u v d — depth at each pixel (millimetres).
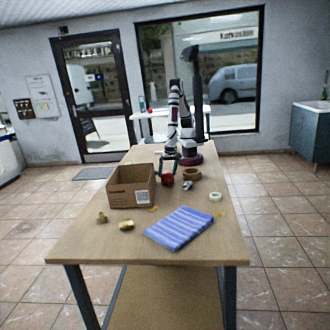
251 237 1992
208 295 1267
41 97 3828
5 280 1819
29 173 4057
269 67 3308
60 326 1427
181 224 923
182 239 833
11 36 3519
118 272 1780
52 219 2582
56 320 1467
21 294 1680
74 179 3583
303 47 3168
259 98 3568
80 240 911
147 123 3843
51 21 3379
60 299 1607
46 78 3697
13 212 2819
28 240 2269
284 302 1427
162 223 944
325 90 3204
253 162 3513
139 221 990
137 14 3227
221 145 3832
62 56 3555
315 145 2825
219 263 756
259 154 3798
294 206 2351
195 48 1185
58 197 3075
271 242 1913
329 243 1839
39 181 3666
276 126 3617
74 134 4035
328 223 2063
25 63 3654
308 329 1271
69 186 3370
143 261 788
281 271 1639
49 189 3342
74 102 3819
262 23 3186
